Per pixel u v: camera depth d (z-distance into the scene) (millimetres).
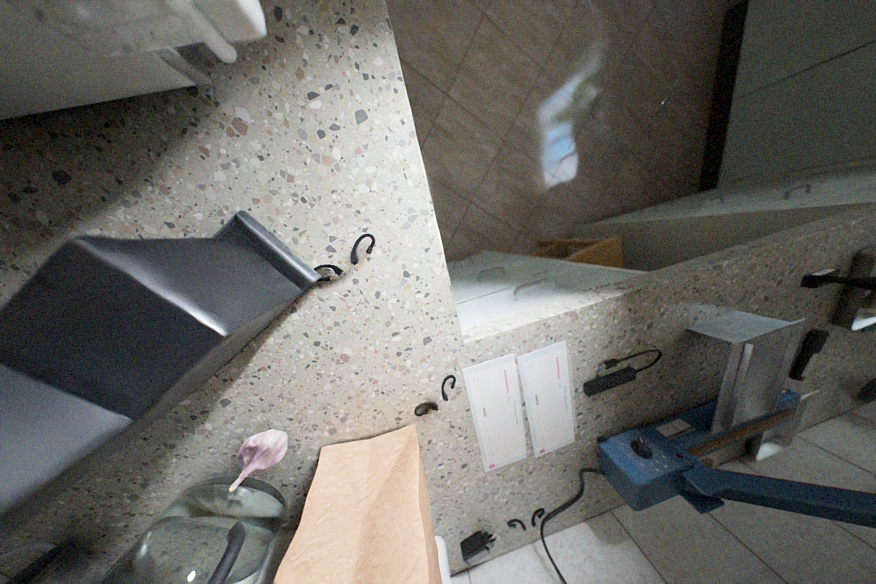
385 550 187
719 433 357
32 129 164
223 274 146
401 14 857
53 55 118
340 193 211
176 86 154
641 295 312
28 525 253
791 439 474
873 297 404
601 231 1059
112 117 169
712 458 432
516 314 326
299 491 307
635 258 938
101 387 115
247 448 239
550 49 977
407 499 221
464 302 481
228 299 135
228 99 178
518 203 1151
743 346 294
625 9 982
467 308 444
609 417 378
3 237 178
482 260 904
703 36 1072
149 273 109
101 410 118
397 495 228
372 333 258
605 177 1193
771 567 357
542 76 1002
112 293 102
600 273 446
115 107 168
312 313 239
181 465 264
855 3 769
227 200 197
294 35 174
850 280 329
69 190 177
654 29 1026
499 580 413
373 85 191
